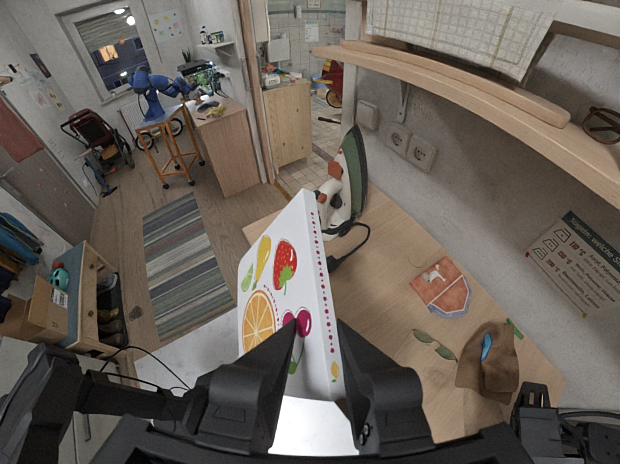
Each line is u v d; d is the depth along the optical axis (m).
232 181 1.920
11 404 0.087
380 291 0.513
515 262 0.396
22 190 0.967
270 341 0.109
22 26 1.056
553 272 0.309
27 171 1.047
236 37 1.064
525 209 0.336
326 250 0.588
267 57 3.105
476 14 0.154
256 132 1.679
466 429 0.294
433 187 0.546
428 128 0.469
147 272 1.511
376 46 0.292
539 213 0.310
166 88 1.345
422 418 0.057
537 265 0.340
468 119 0.367
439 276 0.507
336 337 0.126
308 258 0.151
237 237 1.719
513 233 0.380
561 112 0.158
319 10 2.903
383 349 0.427
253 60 1.193
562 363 0.322
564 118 0.149
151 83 1.181
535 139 0.149
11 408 0.084
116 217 1.920
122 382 0.981
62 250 1.228
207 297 1.404
